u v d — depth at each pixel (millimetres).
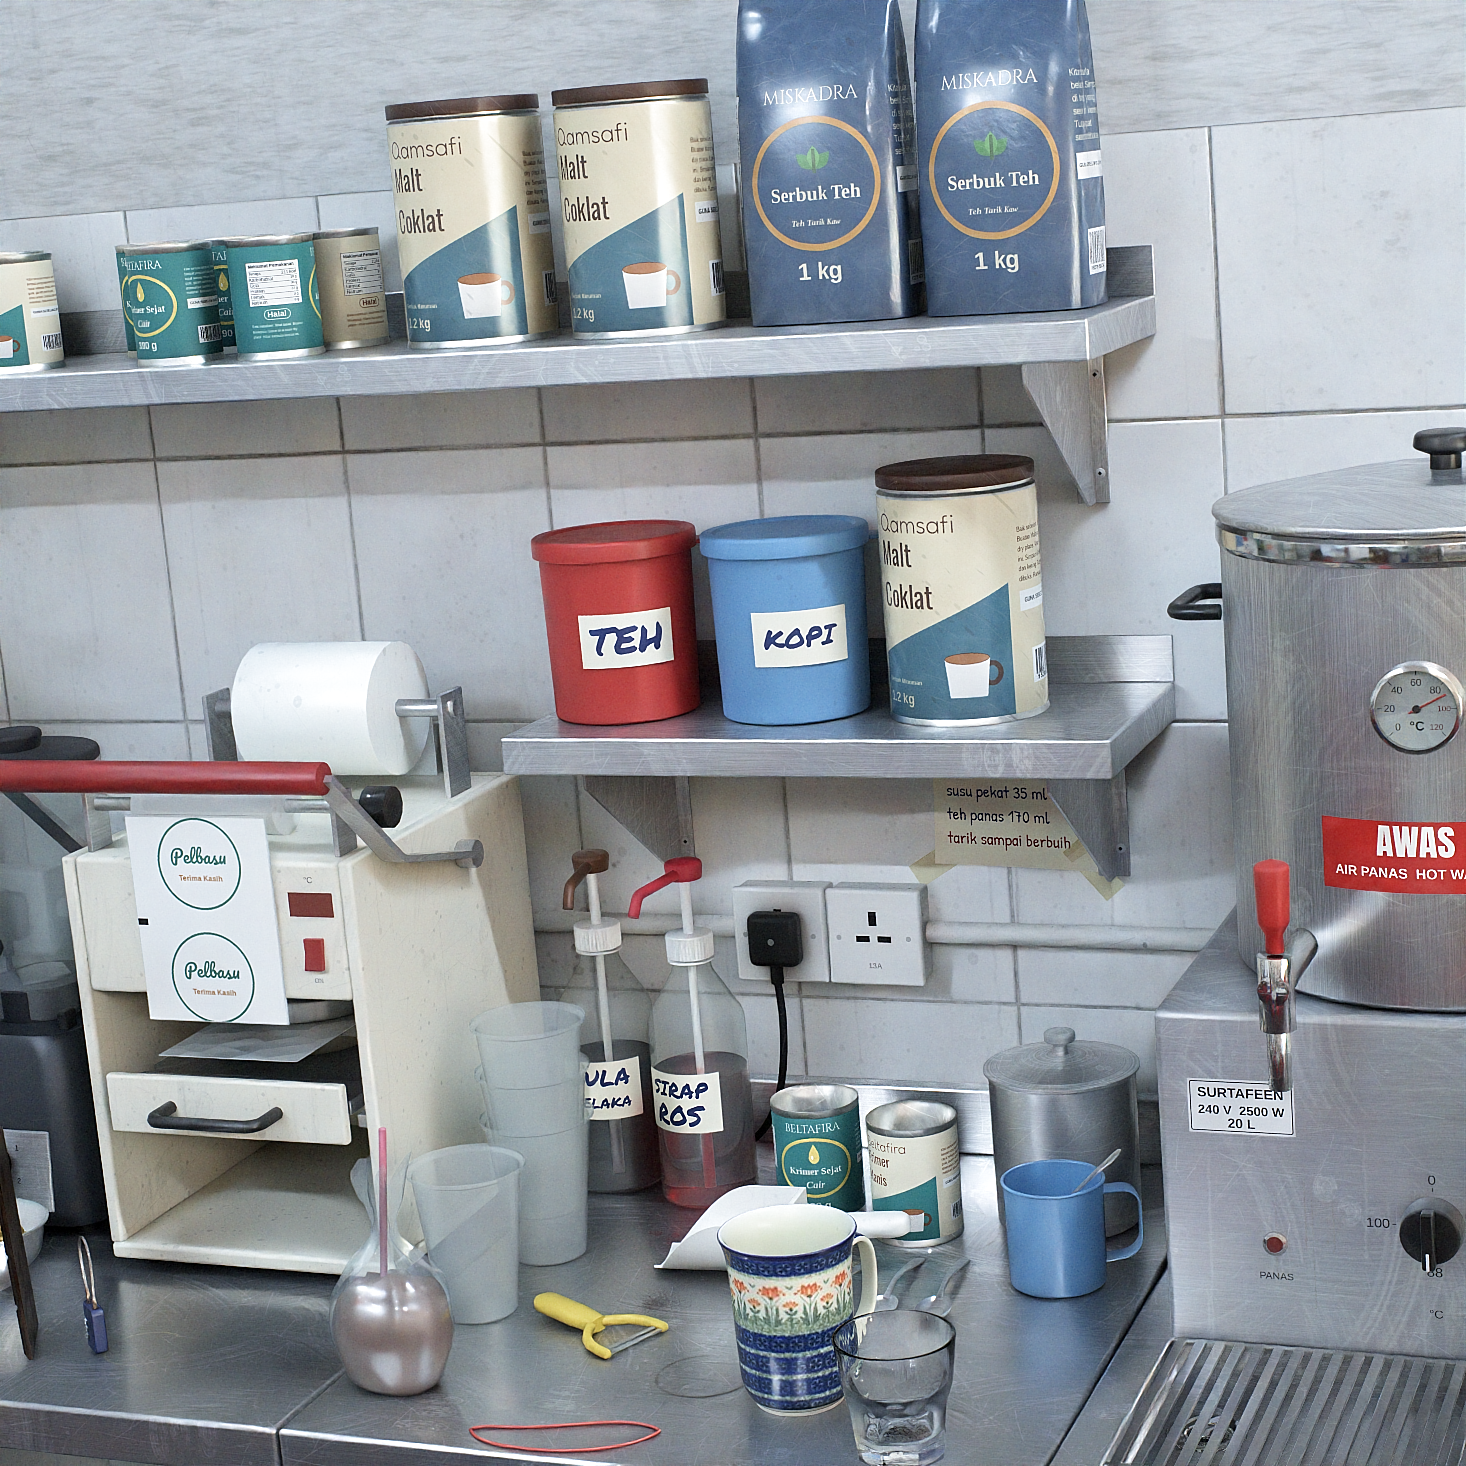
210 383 2425
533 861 2666
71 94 2666
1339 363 2299
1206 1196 2050
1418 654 1921
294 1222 2447
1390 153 2250
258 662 2489
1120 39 2306
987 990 2529
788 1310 2026
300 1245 2394
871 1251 2110
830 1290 2033
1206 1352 2070
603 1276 2338
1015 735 2247
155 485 2727
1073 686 2417
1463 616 1908
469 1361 2195
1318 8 2245
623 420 2536
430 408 2602
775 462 2493
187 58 2614
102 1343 2261
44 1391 2205
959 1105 2537
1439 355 2269
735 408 2495
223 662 2741
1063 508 2408
